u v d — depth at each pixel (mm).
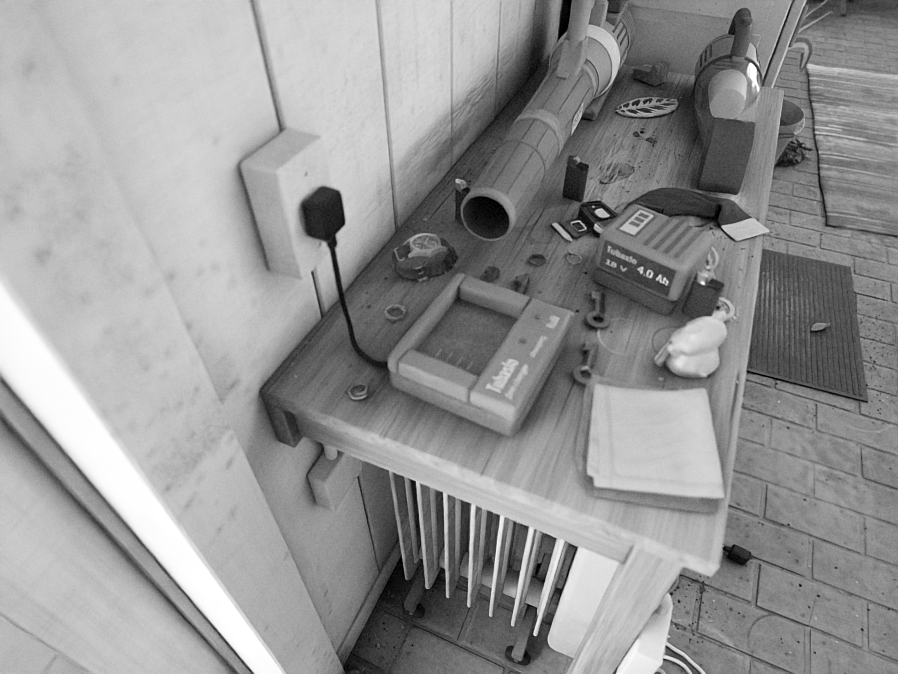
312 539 853
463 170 914
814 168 2460
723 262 757
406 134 751
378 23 623
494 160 740
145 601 688
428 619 1218
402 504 971
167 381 452
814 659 1165
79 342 371
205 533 558
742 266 751
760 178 897
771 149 959
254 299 563
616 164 926
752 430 1545
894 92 2958
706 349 585
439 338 621
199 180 455
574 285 726
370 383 618
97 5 344
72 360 370
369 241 744
